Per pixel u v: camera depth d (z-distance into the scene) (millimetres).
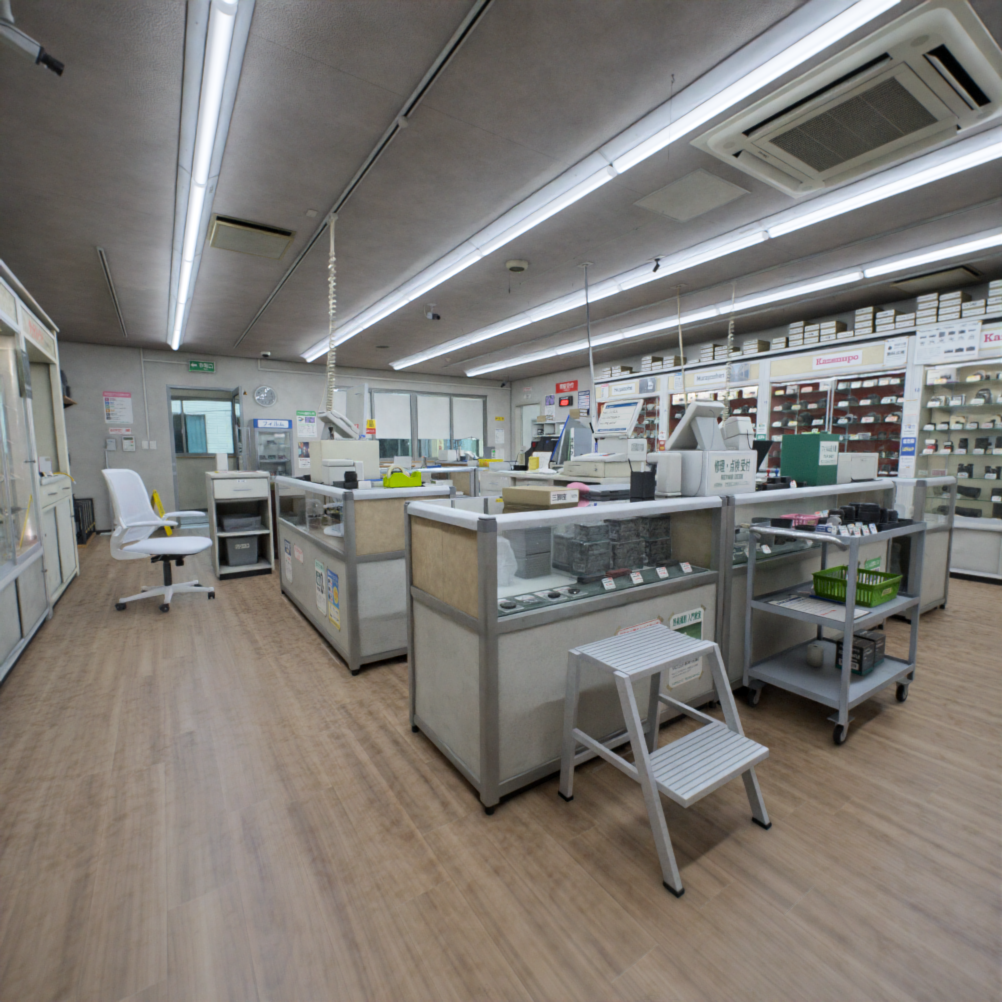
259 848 1446
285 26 1725
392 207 2987
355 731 2039
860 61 1853
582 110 2147
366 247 3571
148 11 1672
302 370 8187
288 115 2175
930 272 4106
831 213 2930
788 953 1143
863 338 4814
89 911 1258
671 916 1231
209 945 1168
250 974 1103
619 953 1142
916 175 2592
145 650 2886
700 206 2990
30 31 1756
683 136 2329
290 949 1156
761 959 1129
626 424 3555
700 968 1110
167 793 1682
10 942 1184
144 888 1320
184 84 1984
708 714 2158
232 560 4619
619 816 1562
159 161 2521
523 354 7561
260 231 3208
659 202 2937
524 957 1133
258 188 2774
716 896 1285
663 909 1249
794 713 2166
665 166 2572
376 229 3282
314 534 3151
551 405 9411
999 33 1783
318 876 1350
